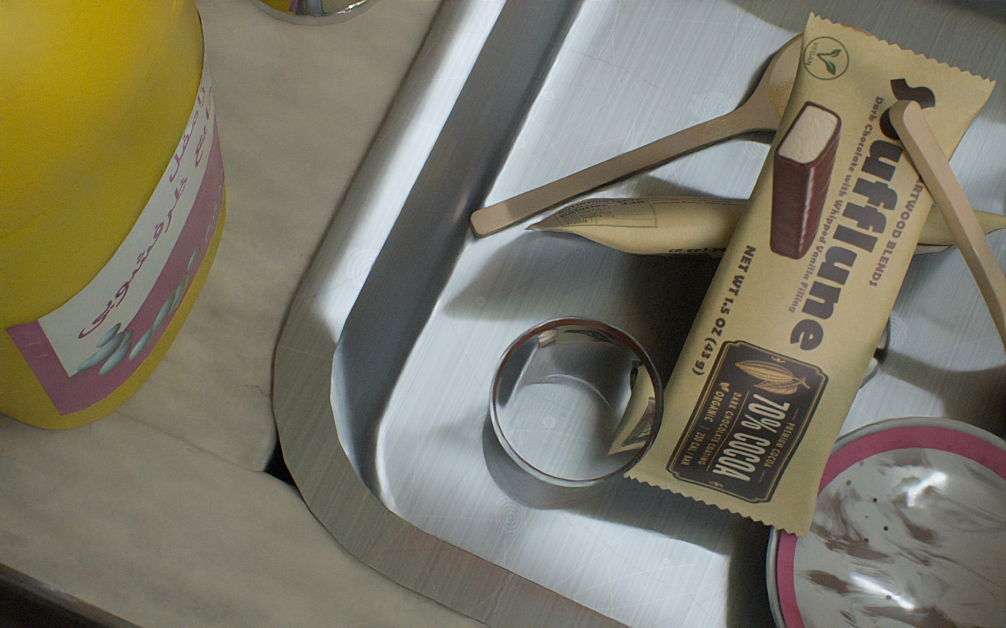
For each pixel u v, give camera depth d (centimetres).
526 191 71.2
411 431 68.7
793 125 63.3
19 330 43.5
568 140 71.8
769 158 63.7
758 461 65.9
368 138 57.5
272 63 57.8
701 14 73.4
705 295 64.8
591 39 72.8
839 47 63.5
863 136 63.2
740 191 71.9
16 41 34.0
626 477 65.8
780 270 63.8
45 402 50.7
